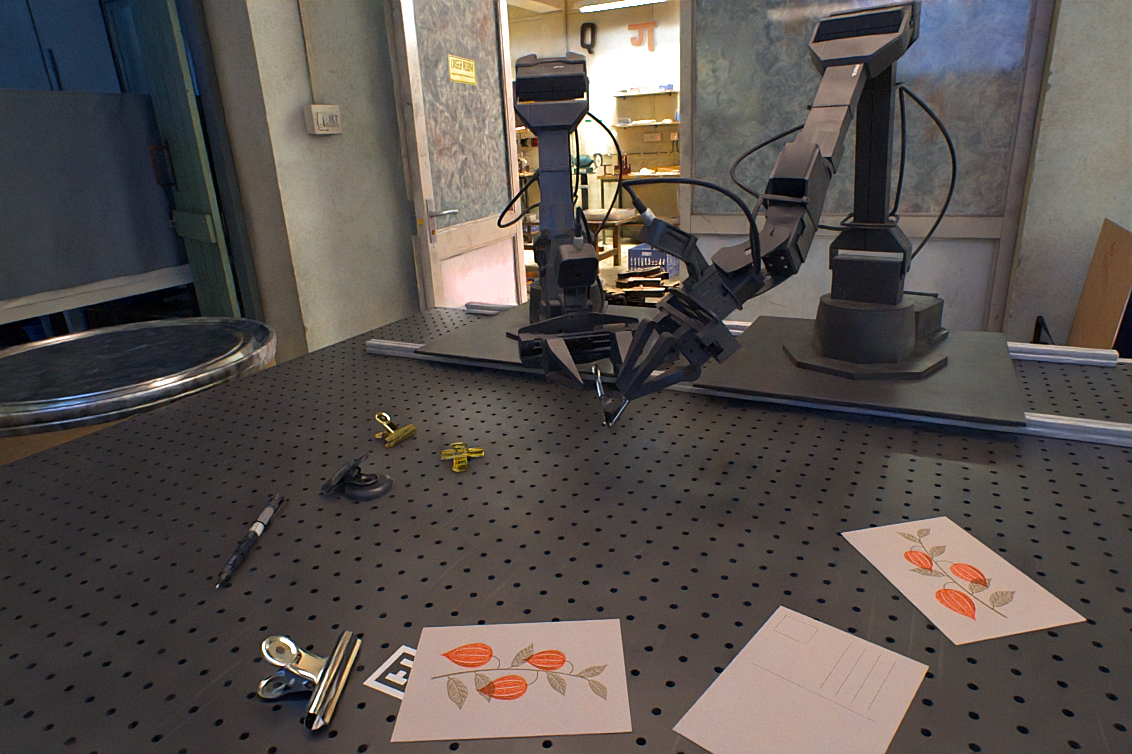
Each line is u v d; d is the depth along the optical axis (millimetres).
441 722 431
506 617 525
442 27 2482
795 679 449
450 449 793
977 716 416
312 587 573
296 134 2111
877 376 892
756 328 1151
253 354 1212
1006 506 636
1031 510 628
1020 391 901
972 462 721
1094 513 618
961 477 693
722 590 542
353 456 815
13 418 980
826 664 460
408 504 699
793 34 2465
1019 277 2228
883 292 927
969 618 495
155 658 500
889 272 915
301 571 596
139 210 2501
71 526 690
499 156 2959
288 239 2130
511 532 639
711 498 680
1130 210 2047
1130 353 1946
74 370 1177
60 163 2256
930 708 422
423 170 2418
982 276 2439
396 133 2505
